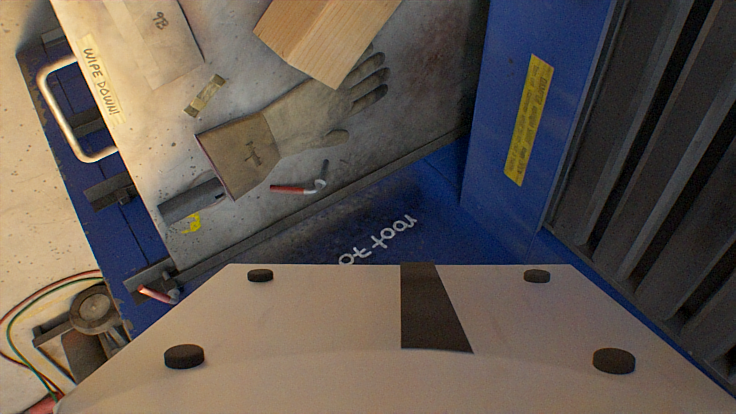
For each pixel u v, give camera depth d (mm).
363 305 107
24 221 1610
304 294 114
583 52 546
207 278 839
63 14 487
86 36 514
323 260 856
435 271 123
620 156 601
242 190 762
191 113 650
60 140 1058
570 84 583
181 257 806
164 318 99
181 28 566
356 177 935
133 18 527
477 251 858
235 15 602
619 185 664
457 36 851
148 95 601
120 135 612
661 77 541
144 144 640
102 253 870
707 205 520
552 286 116
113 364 78
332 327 95
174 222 713
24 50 1296
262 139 722
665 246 606
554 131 639
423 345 65
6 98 1344
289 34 585
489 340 87
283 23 594
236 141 696
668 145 529
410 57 820
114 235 894
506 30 625
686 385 68
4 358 1892
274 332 92
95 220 916
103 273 844
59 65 521
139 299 808
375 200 932
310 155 831
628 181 649
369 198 936
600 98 579
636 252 641
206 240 815
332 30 584
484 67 691
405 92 867
